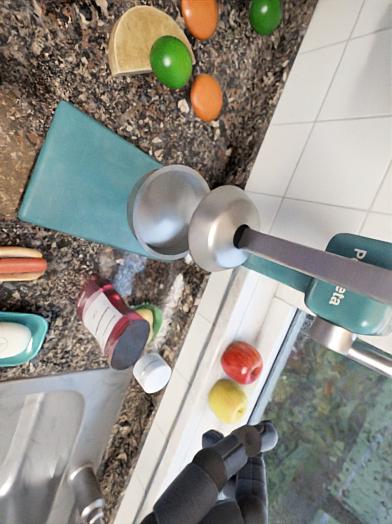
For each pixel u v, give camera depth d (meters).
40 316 0.382
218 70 0.462
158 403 0.596
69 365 0.465
